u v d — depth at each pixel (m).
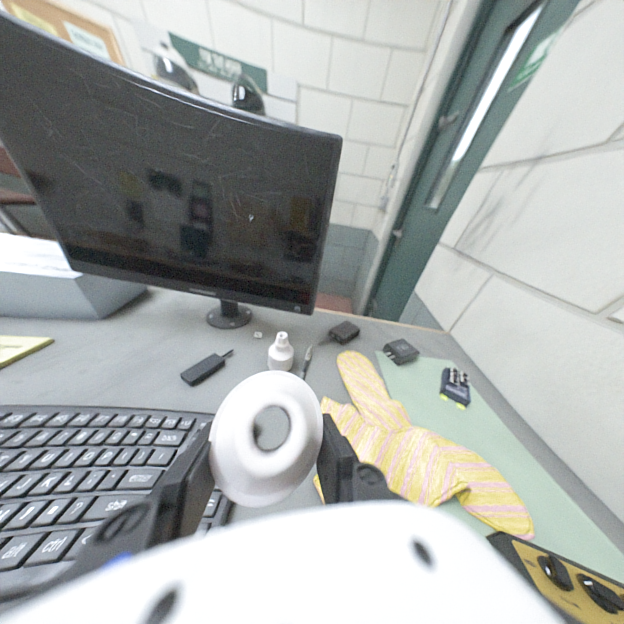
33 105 0.327
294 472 0.092
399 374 0.479
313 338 0.541
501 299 0.533
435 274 0.832
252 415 0.062
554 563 0.243
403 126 1.856
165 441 0.285
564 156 0.501
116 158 0.338
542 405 0.423
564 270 0.433
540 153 0.548
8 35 0.306
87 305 0.464
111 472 0.261
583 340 0.389
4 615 0.057
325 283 2.734
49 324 0.460
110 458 0.270
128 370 0.390
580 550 0.302
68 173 0.354
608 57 0.497
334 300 2.686
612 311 0.373
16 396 0.344
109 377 0.376
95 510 0.240
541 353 0.435
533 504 0.325
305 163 0.316
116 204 0.364
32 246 0.505
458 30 1.264
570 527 0.316
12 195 2.325
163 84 0.302
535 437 0.413
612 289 0.376
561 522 0.318
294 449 0.061
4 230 2.750
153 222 0.370
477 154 0.954
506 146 0.652
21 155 0.352
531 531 0.298
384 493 0.071
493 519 0.296
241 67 1.796
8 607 0.220
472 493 0.313
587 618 0.235
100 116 0.322
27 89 0.322
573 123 0.506
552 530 0.308
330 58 1.741
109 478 0.257
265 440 0.321
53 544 0.226
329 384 0.425
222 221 0.358
